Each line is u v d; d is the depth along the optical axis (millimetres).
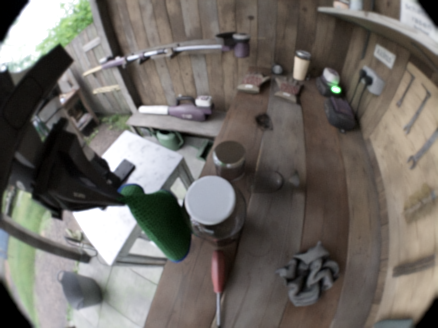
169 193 287
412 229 148
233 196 211
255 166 458
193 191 219
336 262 251
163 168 469
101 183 137
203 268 309
